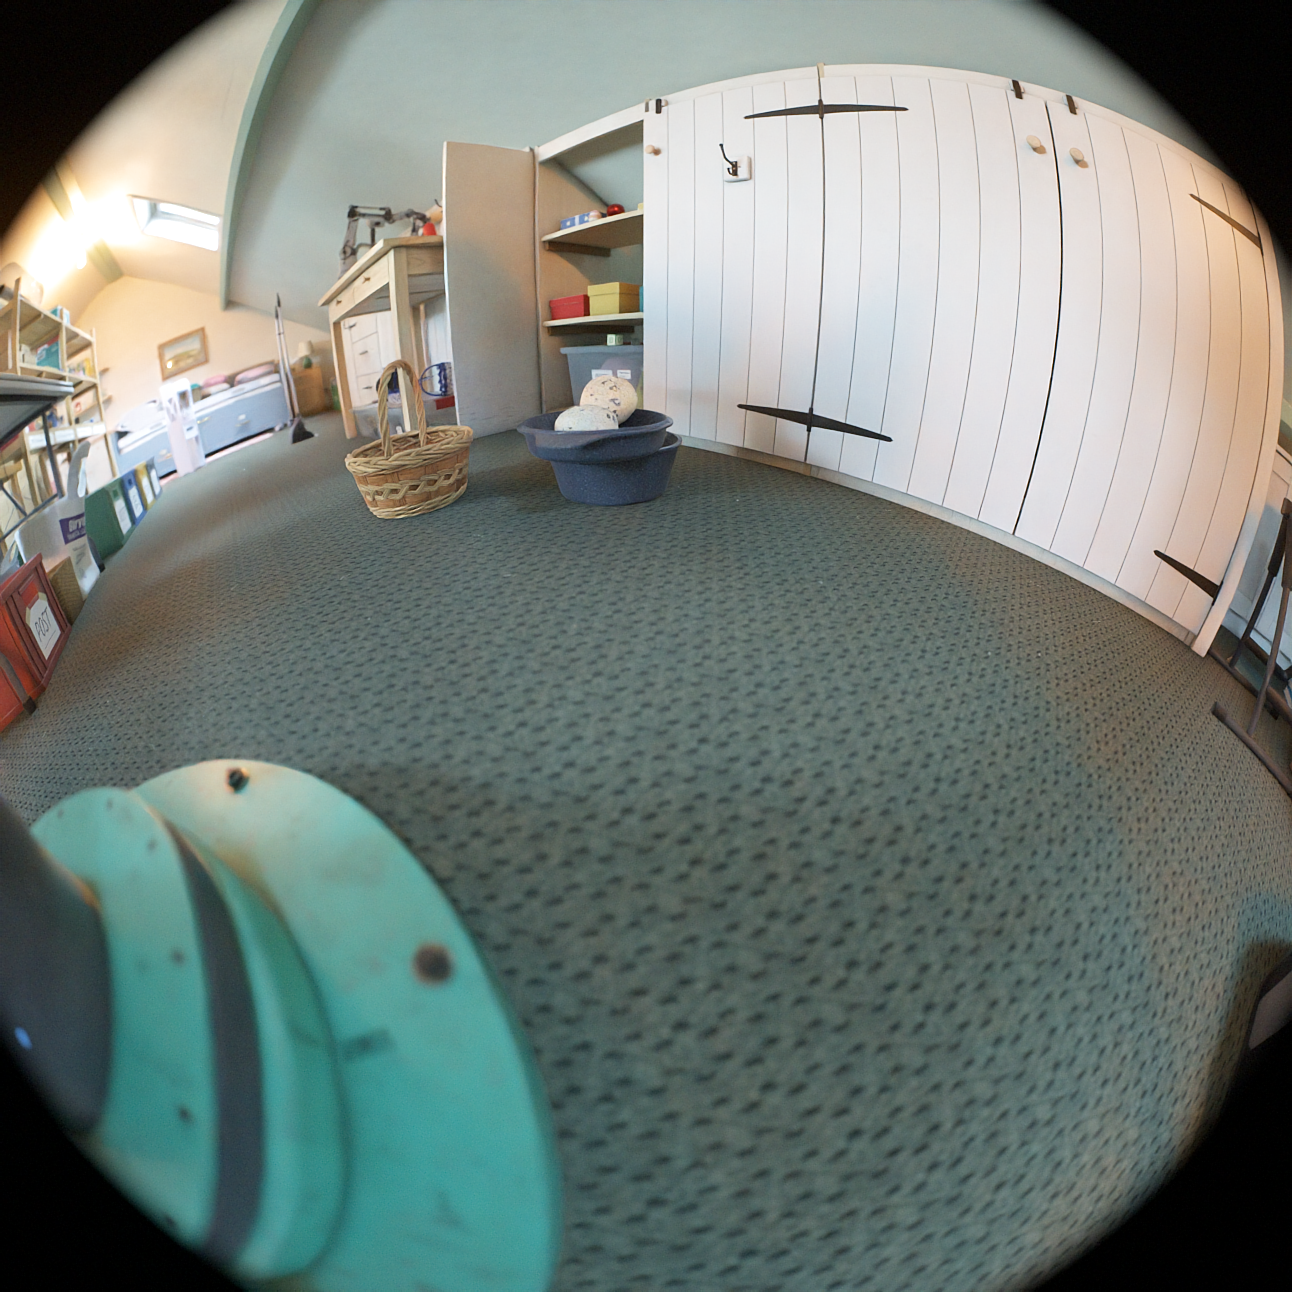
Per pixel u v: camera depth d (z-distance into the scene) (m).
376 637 0.516
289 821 0.255
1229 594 0.374
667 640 0.511
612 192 1.209
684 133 0.706
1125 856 0.234
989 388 0.656
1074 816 0.285
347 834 0.255
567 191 1.161
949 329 0.650
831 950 0.240
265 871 0.220
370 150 0.928
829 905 0.267
